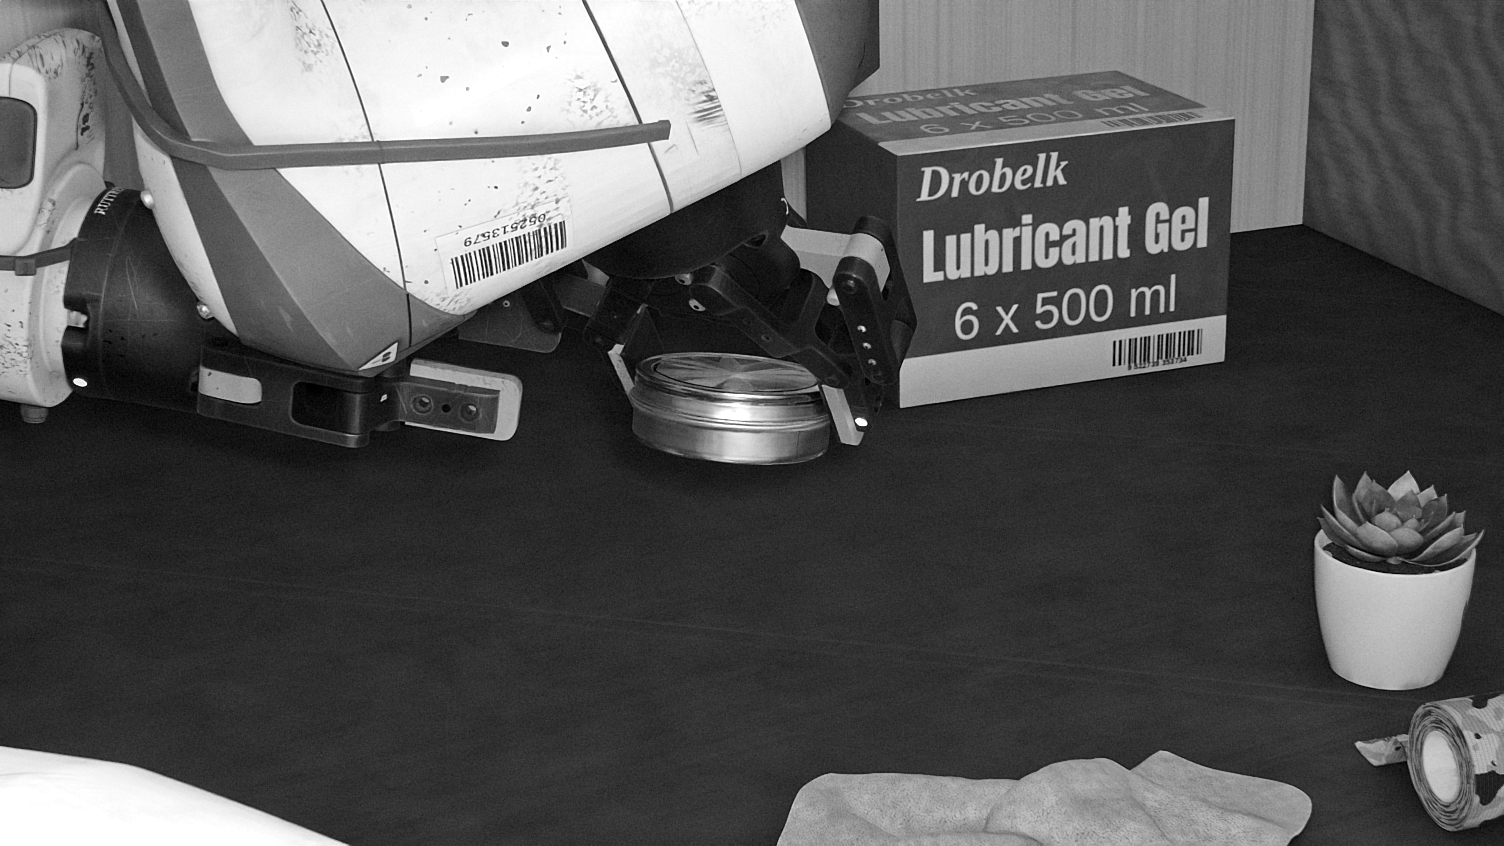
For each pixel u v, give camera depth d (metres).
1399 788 1.053
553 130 0.543
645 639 1.219
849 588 1.272
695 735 1.118
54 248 0.804
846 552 1.318
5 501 1.425
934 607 1.246
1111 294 1.560
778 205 0.749
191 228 0.544
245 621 1.253
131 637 1.237
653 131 0.549
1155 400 1.540
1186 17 1.834
